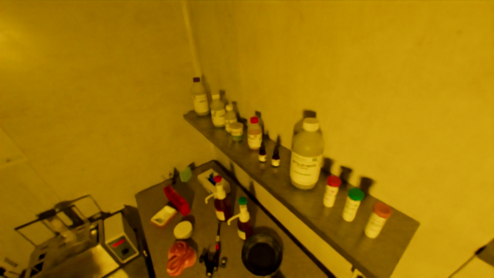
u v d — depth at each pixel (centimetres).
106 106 103.0
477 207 37.7
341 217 49.6
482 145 34.1
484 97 31.9
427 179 42.9
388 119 45.0
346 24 44.9
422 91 38.1
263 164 70.7
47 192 102.3
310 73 57.7
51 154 96.9
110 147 112.2
